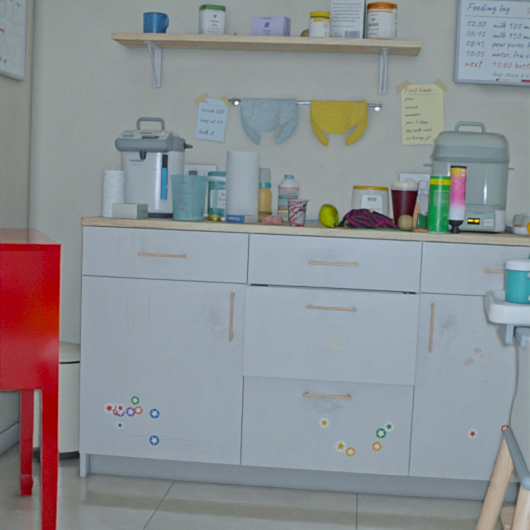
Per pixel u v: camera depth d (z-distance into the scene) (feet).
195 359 9.647
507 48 10.539
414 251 9.341
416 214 10.486
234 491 9.724
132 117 11.038
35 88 11.114
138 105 11.019
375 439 9.551
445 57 10.645
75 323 11.332
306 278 9.465
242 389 9.631
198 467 9.971
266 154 10.934
